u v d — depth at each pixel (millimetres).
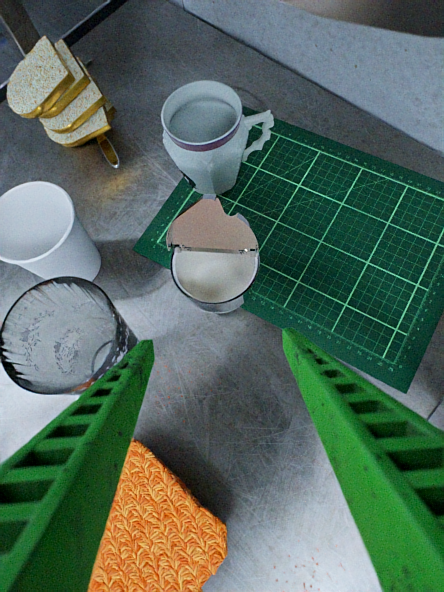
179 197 440
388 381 354
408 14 71
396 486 56
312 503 330
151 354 140
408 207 409
